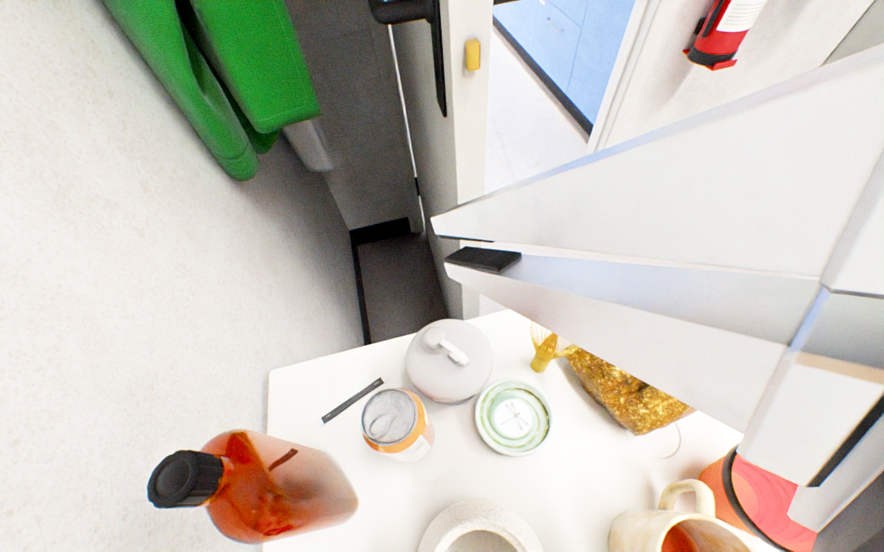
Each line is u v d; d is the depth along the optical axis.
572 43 1.704
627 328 0.073
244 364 0.419
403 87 0.937
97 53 0.311
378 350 0.439
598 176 0.059
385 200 1.394
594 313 0.078
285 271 0.630
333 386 0.419
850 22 1.220
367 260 1.523
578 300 0.080
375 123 1.115
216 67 0.394
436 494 0.347
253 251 0.522
